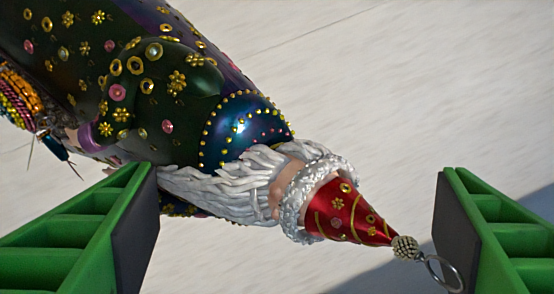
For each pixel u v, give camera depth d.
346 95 0.418
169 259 0.479
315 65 0.392
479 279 0.103
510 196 0.659
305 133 0.425
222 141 0.121
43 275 0.096
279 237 0.516
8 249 0.096
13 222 0.374
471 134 0.532
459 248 0.111
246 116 0.122
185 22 0.139
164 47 0.124
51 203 0.377
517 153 0.579
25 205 0.370
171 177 0.130
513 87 0.484
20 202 0.367
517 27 0.444
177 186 0.130
